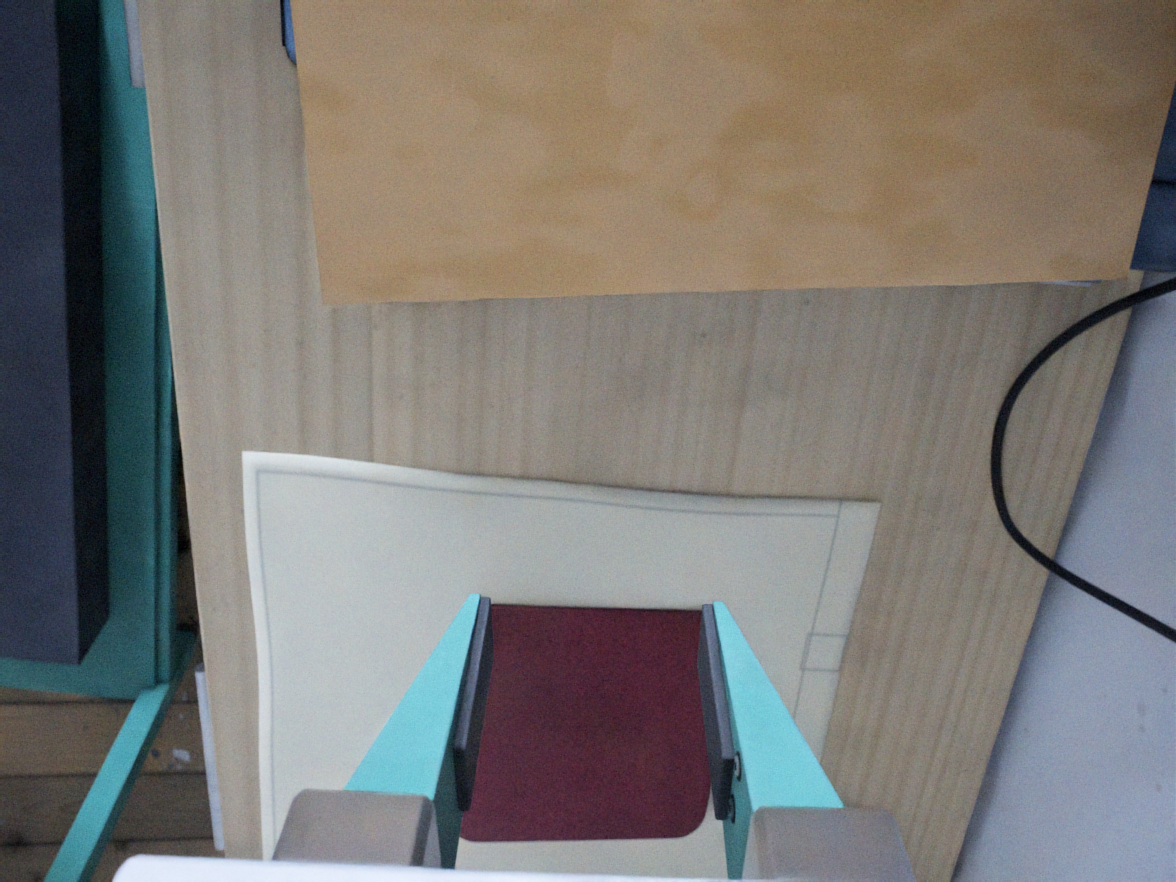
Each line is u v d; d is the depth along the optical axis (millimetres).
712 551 504
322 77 267
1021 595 553
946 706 579
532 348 443
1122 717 514
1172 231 415
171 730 1417
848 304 459
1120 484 521
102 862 1499
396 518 467
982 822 648
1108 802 523
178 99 377
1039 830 584
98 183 949
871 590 533
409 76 270
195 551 458
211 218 398
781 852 99
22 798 1426
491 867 573
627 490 479
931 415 492
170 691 1231
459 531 475
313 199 280
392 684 507
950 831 627
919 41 288
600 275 303
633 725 540
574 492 476
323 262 287
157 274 1009
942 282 322
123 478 1090
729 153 293
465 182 285
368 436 448
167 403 1074
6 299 895
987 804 642
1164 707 483
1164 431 489
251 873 84
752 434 480
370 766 114
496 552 483
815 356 468
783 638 536
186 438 435
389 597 485
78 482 995
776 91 288
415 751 116
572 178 289
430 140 278
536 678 516
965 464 508
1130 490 513
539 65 274
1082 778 545
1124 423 519
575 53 275
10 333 908
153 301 1014
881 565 527
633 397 462
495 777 540
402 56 268
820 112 293
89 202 931
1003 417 493
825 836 100
